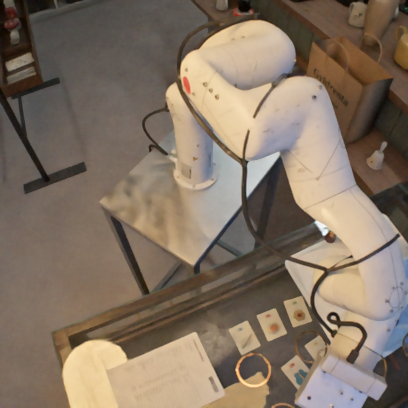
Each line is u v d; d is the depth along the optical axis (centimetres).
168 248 89.1
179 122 80.1
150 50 297.4
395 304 42.0
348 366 43.9
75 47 306.8
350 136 137.0
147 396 68.7
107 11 343.8
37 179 220.8
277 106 40.2
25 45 179.3
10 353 161.6
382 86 119.4
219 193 97.9
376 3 122.6
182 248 89.0
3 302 176.4
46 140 241.0
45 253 192.4
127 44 304.6
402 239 86.5
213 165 102.1
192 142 85.0
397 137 135.0
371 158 131.6
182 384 70.0
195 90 47.0
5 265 188.5
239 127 41.2
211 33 51.2
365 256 40.6
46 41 316.8
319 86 42.1
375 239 40.9
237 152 44.1
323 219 43.8
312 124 41.9
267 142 40.9
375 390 42.4
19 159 232.2
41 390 152.2
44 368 157.9
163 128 242.8
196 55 46.3
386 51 137.7
